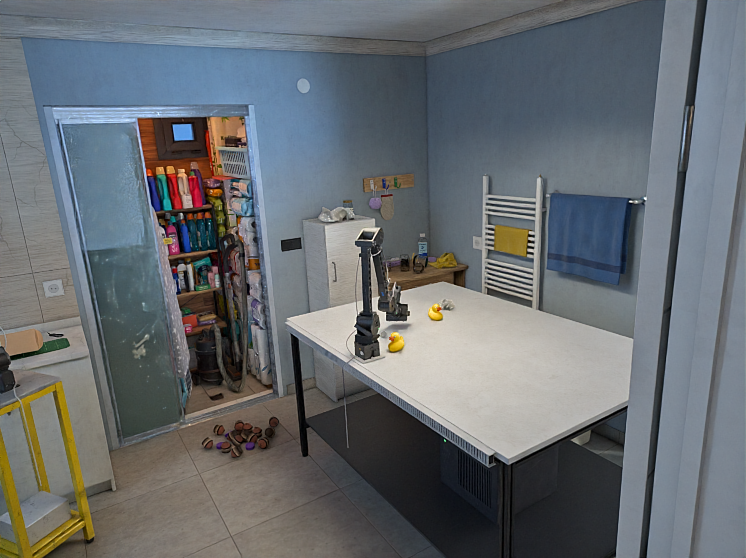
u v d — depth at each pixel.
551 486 2.393
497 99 3.480
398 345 2.414
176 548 2.510
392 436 2.920
